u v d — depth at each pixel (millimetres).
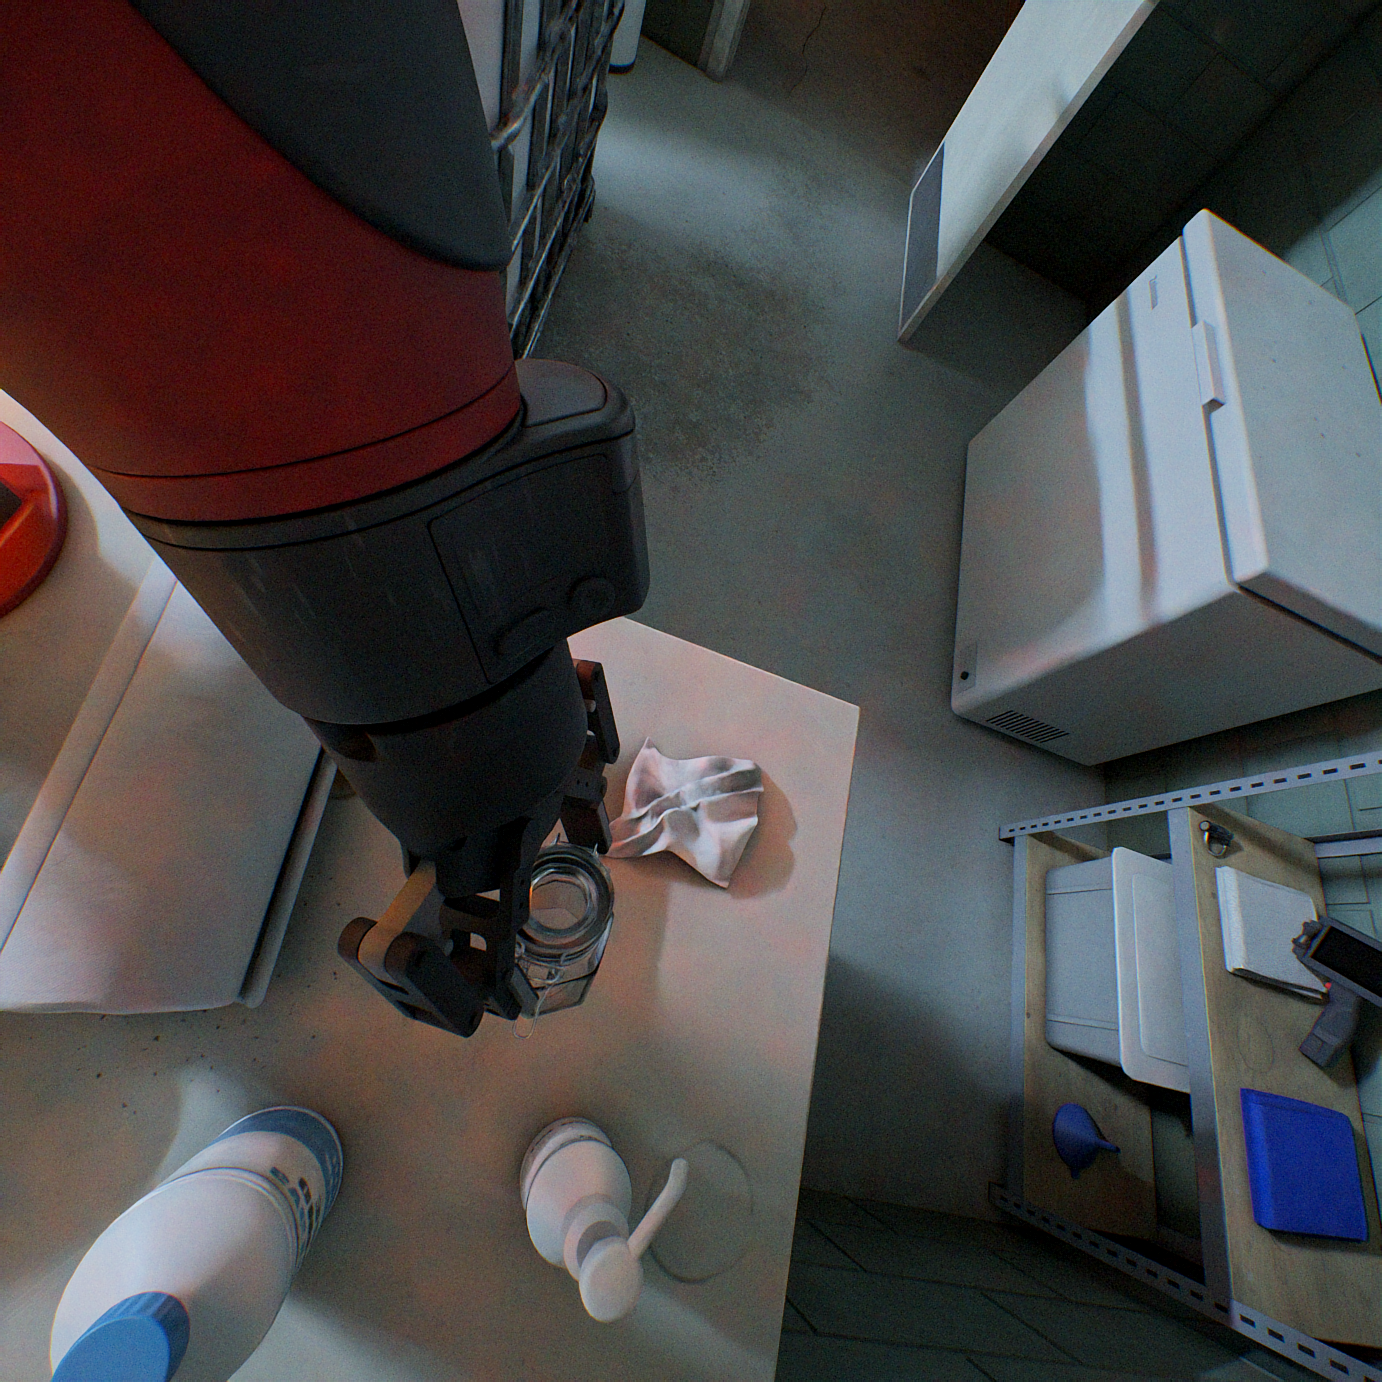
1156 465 1399
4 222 75
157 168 76
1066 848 1725
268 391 94
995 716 1777
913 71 3083
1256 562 1112
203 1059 392
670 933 510
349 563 115
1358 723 1419
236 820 343
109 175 75
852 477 2049
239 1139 328
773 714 607
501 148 959
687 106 2386
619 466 139
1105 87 2277
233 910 342
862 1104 1423
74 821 309
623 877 512
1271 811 1525
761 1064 502
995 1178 1471
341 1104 407
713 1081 486
